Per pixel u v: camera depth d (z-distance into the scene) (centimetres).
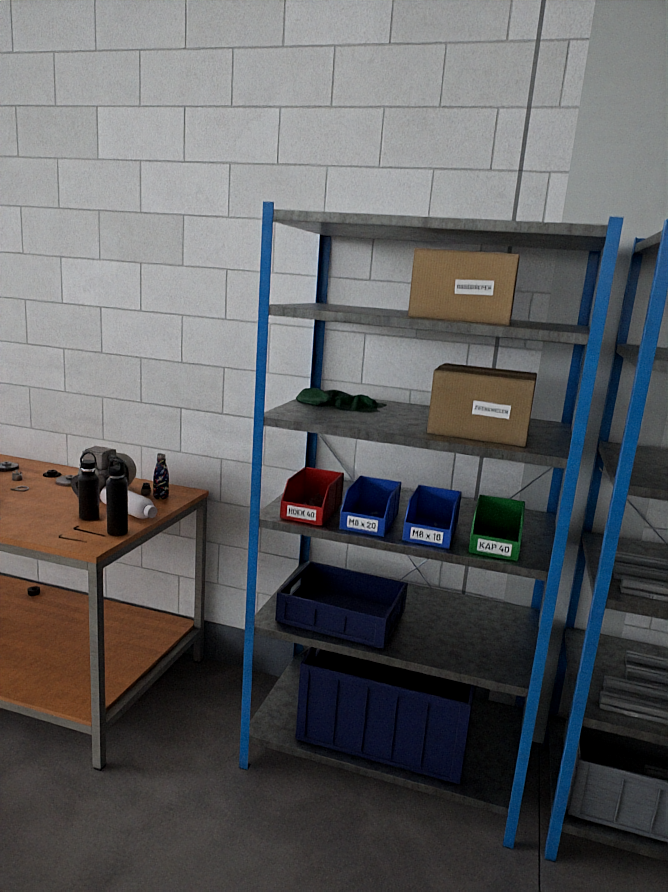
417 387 250.3
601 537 237.3
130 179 265.8
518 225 173.4
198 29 244.4
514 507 216.3
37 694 243.8
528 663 216.2
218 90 247.2
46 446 308.4
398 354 249.6
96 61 258.8
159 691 282.2
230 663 305.3
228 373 272.3
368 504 231.3
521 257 229.2
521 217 226.4
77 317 287.6
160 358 280.1
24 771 233.0
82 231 277.5
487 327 181.5
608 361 228.2
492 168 225.6
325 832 216.9
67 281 285.1
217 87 247.1
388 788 237.8
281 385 266.5
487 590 260.3
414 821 224.1
